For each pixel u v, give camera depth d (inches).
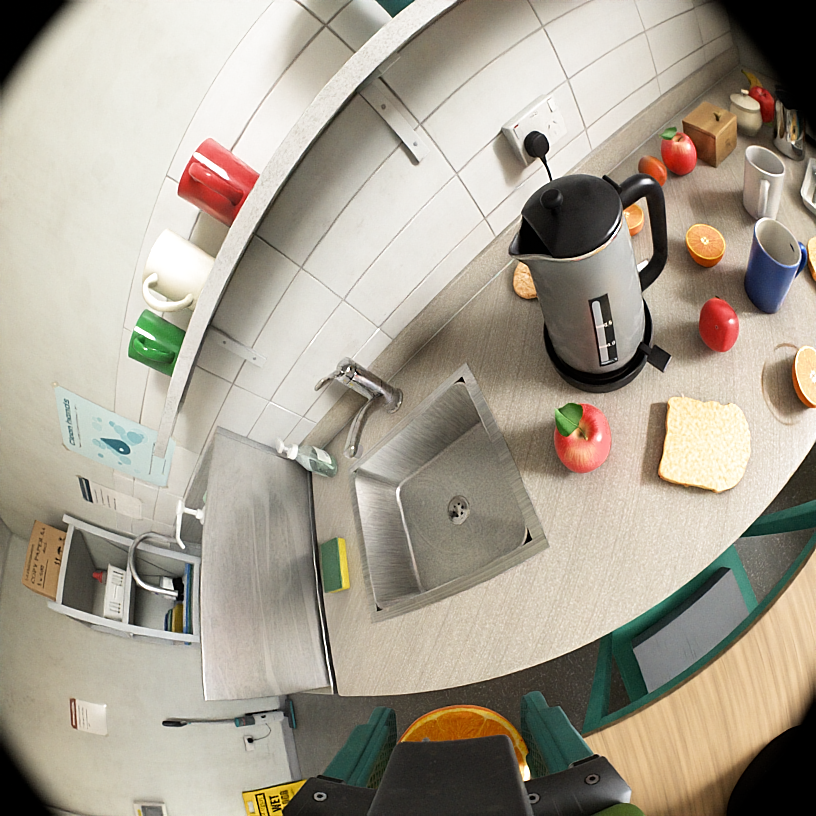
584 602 10.73
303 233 16.48
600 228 7.24
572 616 10.88
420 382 23.91
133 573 28.58
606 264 7.88
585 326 10.51
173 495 32.60
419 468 28.26
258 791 42.86
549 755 2.18
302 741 61.45
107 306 13.95
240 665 15.70
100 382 17.63
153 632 32.69
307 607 23.21
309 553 26.89
